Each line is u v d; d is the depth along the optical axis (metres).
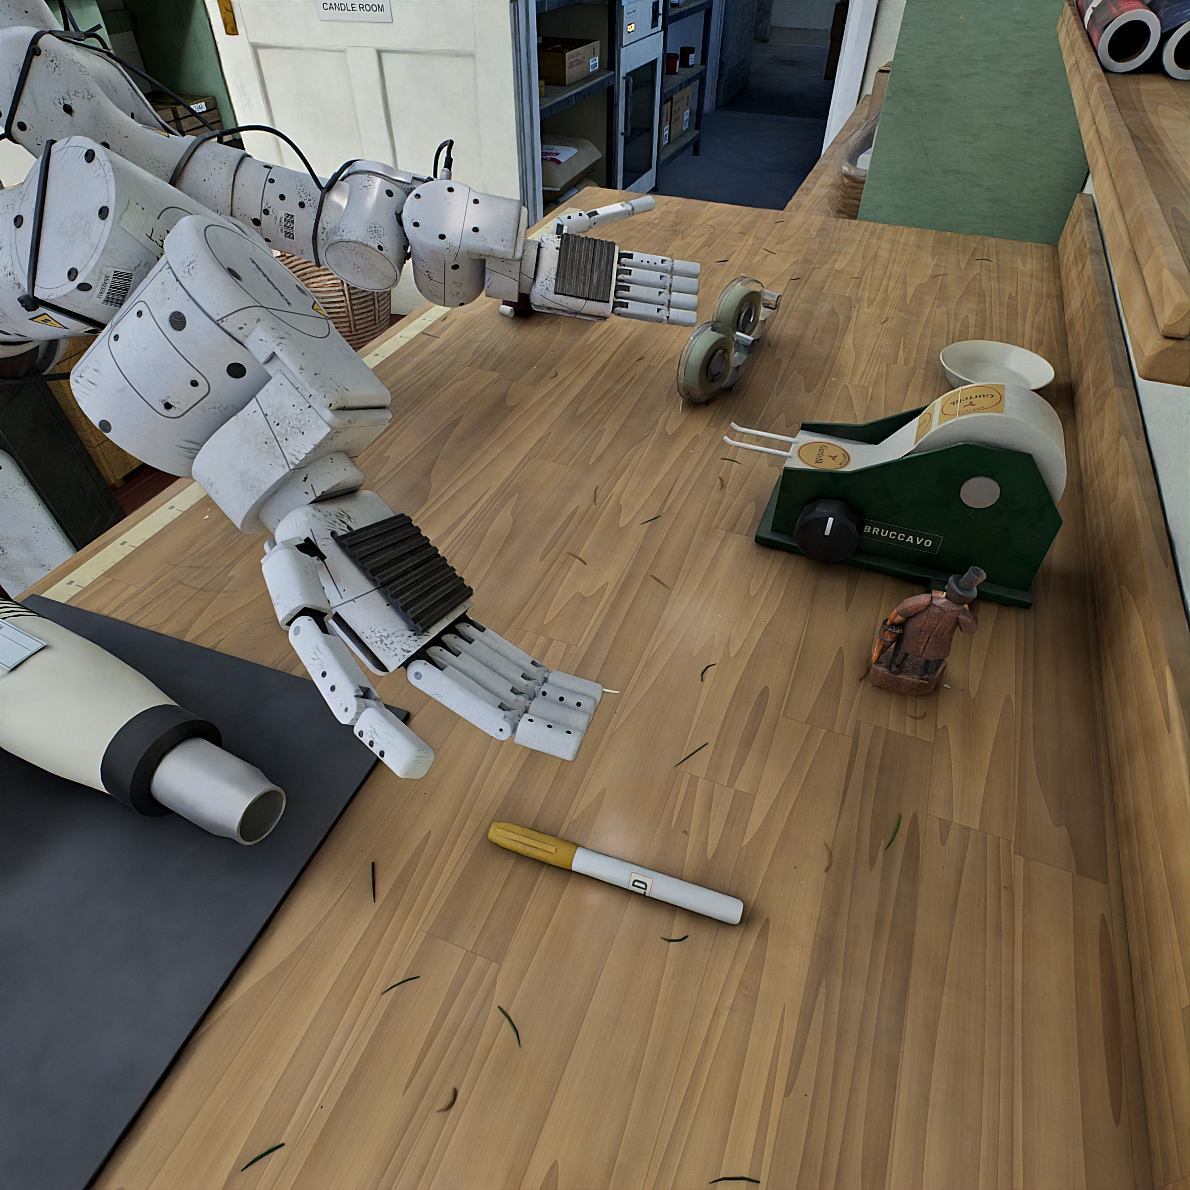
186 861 0.407
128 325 0.336
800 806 0.438
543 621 0.545
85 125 0.669
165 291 0.327
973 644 0.531
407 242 0.781
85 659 0.425
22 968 0.367
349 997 0.362
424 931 0.385
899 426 0.581
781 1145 0.321
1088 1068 0.342
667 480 0.672
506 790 0.444
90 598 0.560
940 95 1.131
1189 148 0.434
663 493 0.658
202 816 0.379
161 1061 0.339
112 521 0.855
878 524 0.562
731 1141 0.322
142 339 0.333
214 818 0.378
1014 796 0.443
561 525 0.625
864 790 0.446
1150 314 0.273
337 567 0.342
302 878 0.405
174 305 0.326
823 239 1.118
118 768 0.387
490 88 2.460
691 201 1.245
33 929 0.381
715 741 0.470
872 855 0.416
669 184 4.367
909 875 0.408
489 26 2.349
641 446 0.712
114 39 4.453
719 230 1.144
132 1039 0.345
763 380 0.806
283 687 0.494
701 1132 0.324
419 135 2.602
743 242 1.107
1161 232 0.296
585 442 0.716
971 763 0.460
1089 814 0.435
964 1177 0.313
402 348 0.855
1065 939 0.384
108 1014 0.353
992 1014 0.358
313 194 0.739
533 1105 0.331
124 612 0.549
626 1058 0.344
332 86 2.548
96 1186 0.310
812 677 0.508
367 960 0.375
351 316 2.565
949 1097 0.334
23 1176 0.309
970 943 0.382
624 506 0.644
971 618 0.451
